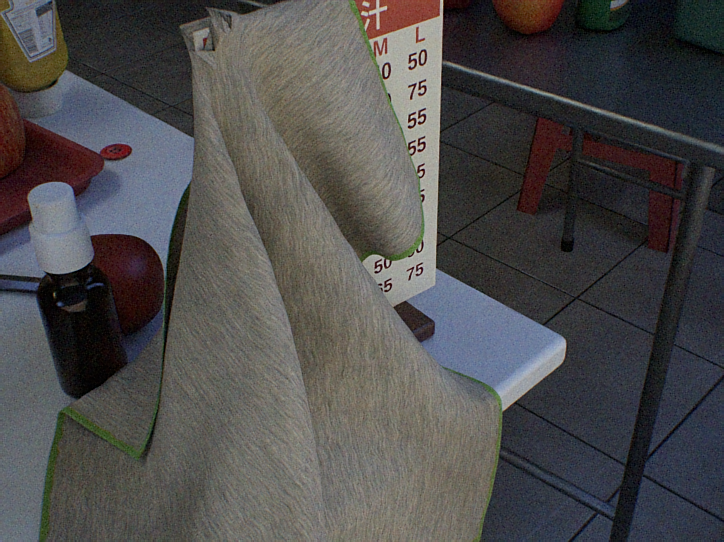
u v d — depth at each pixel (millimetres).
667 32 962
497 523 1379
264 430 441
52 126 826
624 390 1594
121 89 2552
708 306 1767
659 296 1794
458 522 562
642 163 1849
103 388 536
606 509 1137
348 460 492
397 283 588
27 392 559
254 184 448
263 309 437
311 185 459
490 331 595
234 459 445
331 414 490
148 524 476
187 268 458
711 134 792
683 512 1388
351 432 495
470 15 1009
